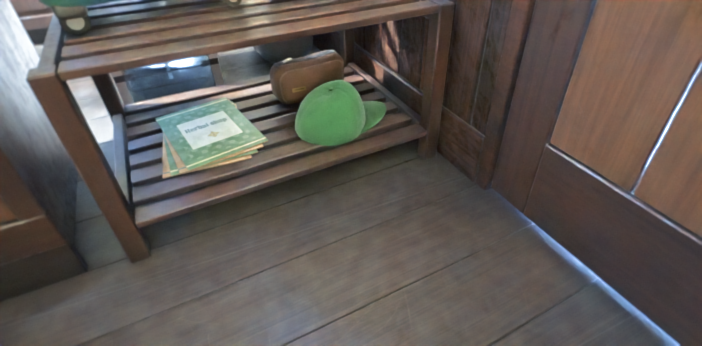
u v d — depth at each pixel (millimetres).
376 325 723
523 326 719
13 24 924
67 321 730
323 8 840
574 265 828
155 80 1228
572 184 775
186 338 704
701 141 564
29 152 778
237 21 775
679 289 647
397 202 980
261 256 848
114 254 854
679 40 551
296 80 1107
